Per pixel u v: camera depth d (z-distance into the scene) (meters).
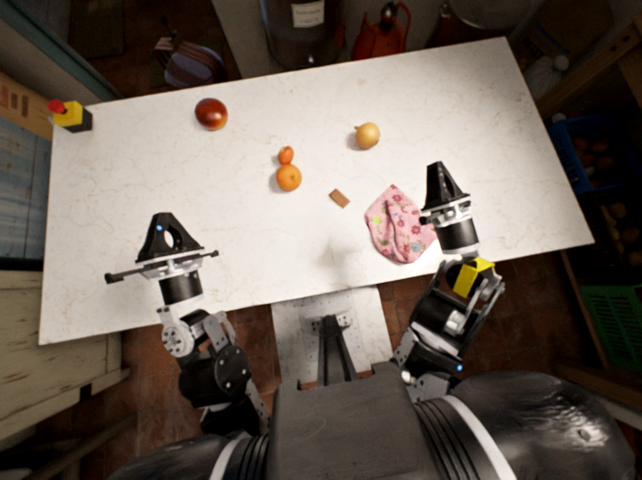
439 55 0.750
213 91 0.737
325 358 0.416
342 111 0.714
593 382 1.048
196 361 0.334
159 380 1.255
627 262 1.073
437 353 0.331
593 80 0.906
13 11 1.018
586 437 0.134
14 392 0.786
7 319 0.797
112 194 0.671
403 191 0.656
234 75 1.657
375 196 0.655
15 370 0.797
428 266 0.612
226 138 0.702
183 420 1.213
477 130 0.692
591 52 1.272
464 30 0.958
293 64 0.994
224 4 1.050
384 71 0.741
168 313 0.311
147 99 0.736
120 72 1.681
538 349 1.252
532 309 1.295
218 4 1.047
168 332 0.316
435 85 0.727
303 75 0.744
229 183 0.671
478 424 0.159
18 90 1.121
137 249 0.636
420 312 0.363
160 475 0.153
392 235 0.599
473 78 0.730
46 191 1.005
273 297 0.603
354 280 0.608
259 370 1.256
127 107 0.731
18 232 0.888
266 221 0.646
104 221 0.654
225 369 0.323
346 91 0.728
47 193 1.008
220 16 1.093
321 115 0.712
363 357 0.827
